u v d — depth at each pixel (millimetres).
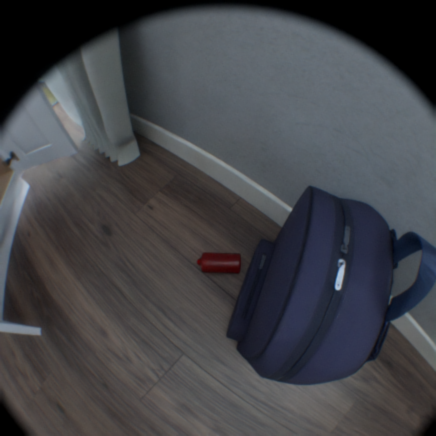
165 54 355
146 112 634
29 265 622
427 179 235
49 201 694
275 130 401
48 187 714
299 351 235
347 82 215
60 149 573
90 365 545
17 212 666
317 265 225
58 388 513
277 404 530
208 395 537
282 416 519
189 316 595
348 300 216
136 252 640
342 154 338
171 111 555
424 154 210
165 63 384
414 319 498
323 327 222
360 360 219
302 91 283
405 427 474
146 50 362
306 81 260
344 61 187
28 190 715
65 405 498
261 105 366
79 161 745
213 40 270
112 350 562
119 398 523
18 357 527
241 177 605
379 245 228
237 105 402
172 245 648
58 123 467
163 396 532
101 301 599
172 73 408
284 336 231
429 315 431
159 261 634
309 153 393
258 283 473
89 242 648
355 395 529
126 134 612
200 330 585
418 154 220
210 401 532
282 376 271
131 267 628
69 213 677
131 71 467
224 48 279
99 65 331
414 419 480
